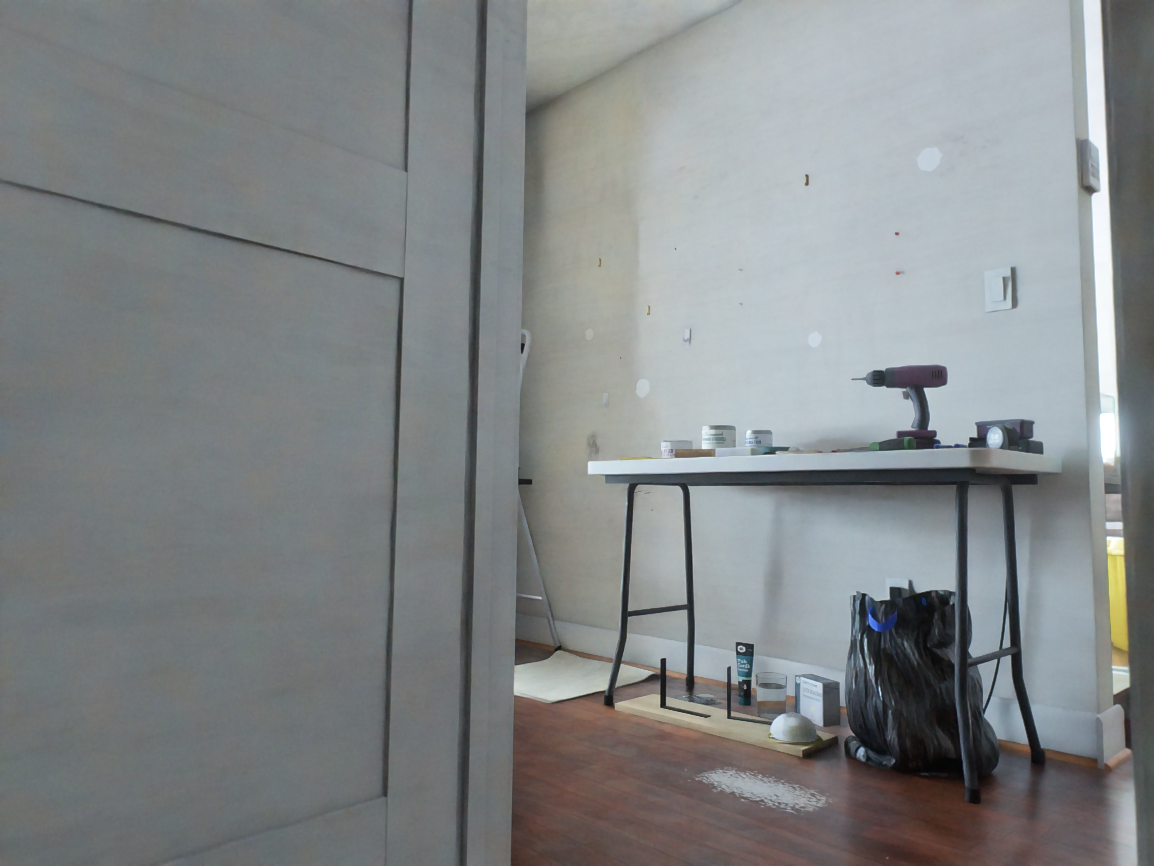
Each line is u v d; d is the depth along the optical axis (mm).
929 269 2379
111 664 849
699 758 2000
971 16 2341
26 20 822
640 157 3260
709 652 2834
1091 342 2117
